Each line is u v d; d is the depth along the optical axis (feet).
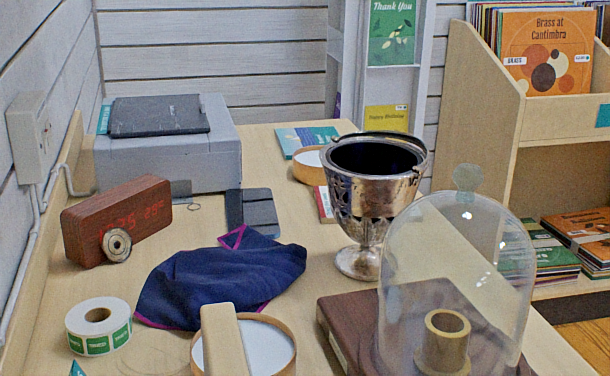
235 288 2.112
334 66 5.401
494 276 2.394
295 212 2.876
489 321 2.128
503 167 5.522
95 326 1.934
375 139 2.451
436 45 6.409
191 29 5.747
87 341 1.902
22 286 1.995
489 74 5.631
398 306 2.036
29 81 2.547
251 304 2.141
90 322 1.952
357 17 4.774
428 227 2.760
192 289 2.061
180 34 5.741
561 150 7.267
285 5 5.866
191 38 5.780
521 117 5.257
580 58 5.926
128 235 2.490
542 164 7.283
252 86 6.111
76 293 2.243
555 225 7.061
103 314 2.037
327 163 2.208
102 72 5.768
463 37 6.049
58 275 2.351
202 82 5.974
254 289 2.150
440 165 6.774
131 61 5.733
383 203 2.154
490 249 5.859
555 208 7.606
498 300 2.245
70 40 3.908
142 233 2.599
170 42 5.749
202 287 2.065
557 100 5.275
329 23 5.234
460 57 6.140
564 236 6.898
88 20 5.131
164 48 5.758
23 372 1.857
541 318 2.149
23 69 2.449
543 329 2.092
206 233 2.675
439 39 6.390
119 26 5.583
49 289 2.264
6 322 1.786
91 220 2.339
